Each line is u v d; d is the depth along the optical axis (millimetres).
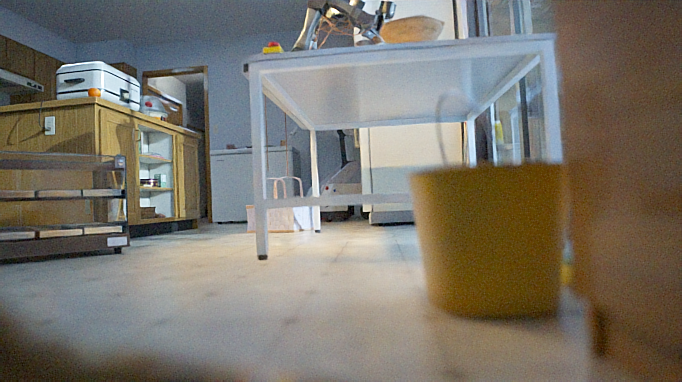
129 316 776
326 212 4234
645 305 348
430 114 2683
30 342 173
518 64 1698
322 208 4295
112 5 4512
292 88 1935
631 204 355
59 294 1006
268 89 1798
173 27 5196
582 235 462
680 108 287
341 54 1510
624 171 364
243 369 253
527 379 433
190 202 3884
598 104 402
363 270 1199
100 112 2631
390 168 3149
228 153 4932
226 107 5581
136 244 2482
